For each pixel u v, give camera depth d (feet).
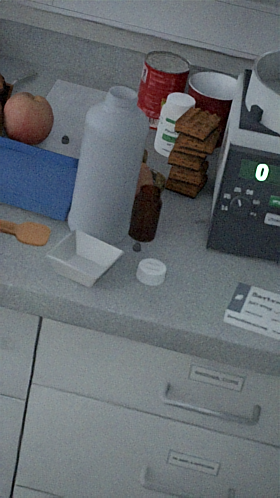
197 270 5.789
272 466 5.883
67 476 6.154
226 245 5.896
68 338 5.705
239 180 5.788
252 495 6.000
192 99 6.506
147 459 6.001
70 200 5.916
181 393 5.753
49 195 6.017
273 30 6.746
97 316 5.462
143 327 5.448
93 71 7.154
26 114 6.266
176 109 6.447
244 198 5.772
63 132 6.606
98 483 6.141
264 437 5.801
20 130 6.292
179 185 6.280
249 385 5.659
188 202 6.257
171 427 5.870
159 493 6.102
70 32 7.129
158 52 6.771
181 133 6.127
